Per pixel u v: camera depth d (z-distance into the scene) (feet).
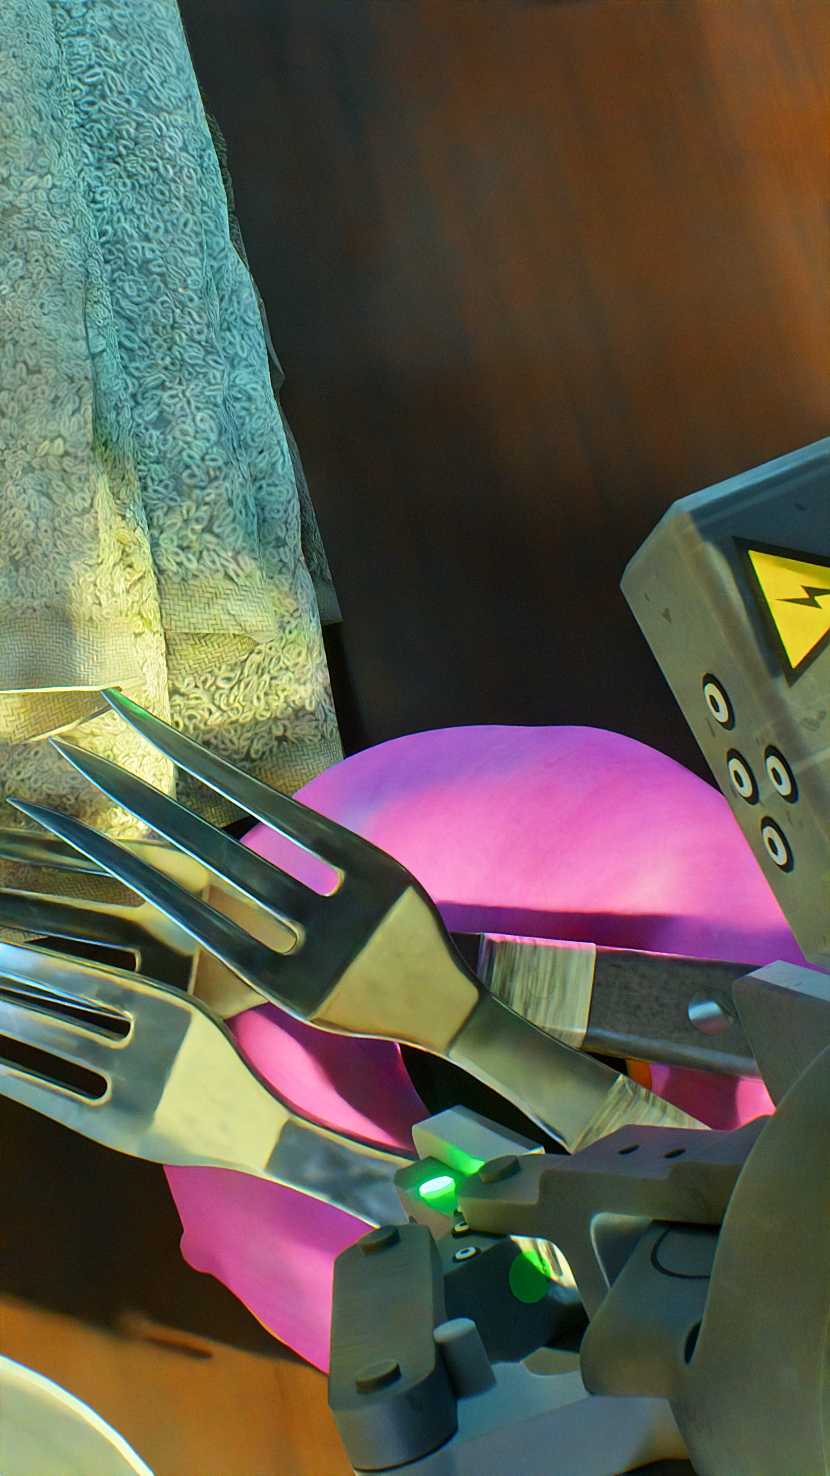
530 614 1.948
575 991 1.744
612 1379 1.290
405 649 1.938
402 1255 1.453
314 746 1.856
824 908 1.115
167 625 1.789
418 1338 1.351
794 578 1.107
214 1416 1.834
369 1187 1.723
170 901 1.734
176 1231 1.854
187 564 1.779
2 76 1.736
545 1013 1.741
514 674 1.939
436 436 1.967
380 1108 1.767
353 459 1.959
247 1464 1.831
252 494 1.789
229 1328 1.845
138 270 1.780
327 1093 1.758
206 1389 1.837
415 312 1.980
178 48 1.805
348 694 1.927
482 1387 1.345
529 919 1.791
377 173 1.997
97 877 1.810
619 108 2.021
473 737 1.835
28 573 1.716
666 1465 1.298
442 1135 1.606
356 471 1.956
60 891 1.814
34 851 1.768
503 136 2.010
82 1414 1.665
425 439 1.964
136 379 1.778
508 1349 1.477
